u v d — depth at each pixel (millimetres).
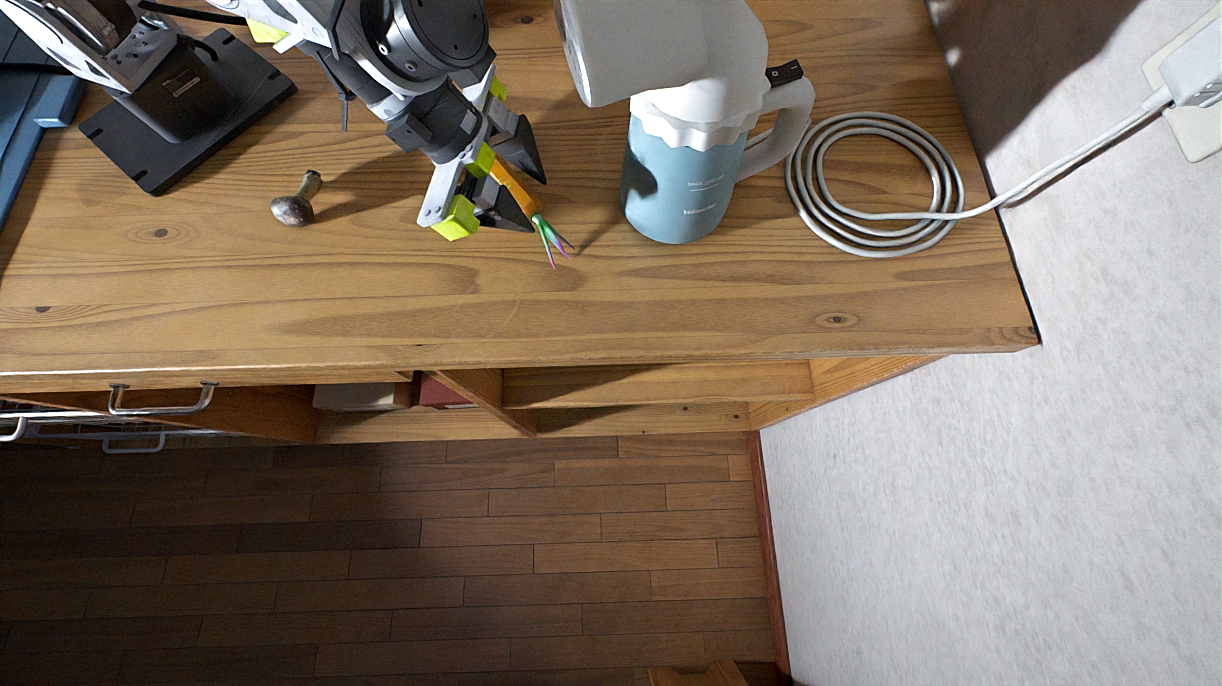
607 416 1185
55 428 1039
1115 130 322
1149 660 333
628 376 818
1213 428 294
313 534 1176
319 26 245
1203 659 302
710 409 1189
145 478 1221
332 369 415
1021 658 438
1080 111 369
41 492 1211
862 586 714
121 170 468
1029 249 417
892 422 626
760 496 1151
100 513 1194
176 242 441
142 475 1223
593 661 1086
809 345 406
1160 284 320
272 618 1117
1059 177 388
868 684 705
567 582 1138
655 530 1174
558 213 449
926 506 563
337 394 1095
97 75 402
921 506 573
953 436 516
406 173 465
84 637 1107
